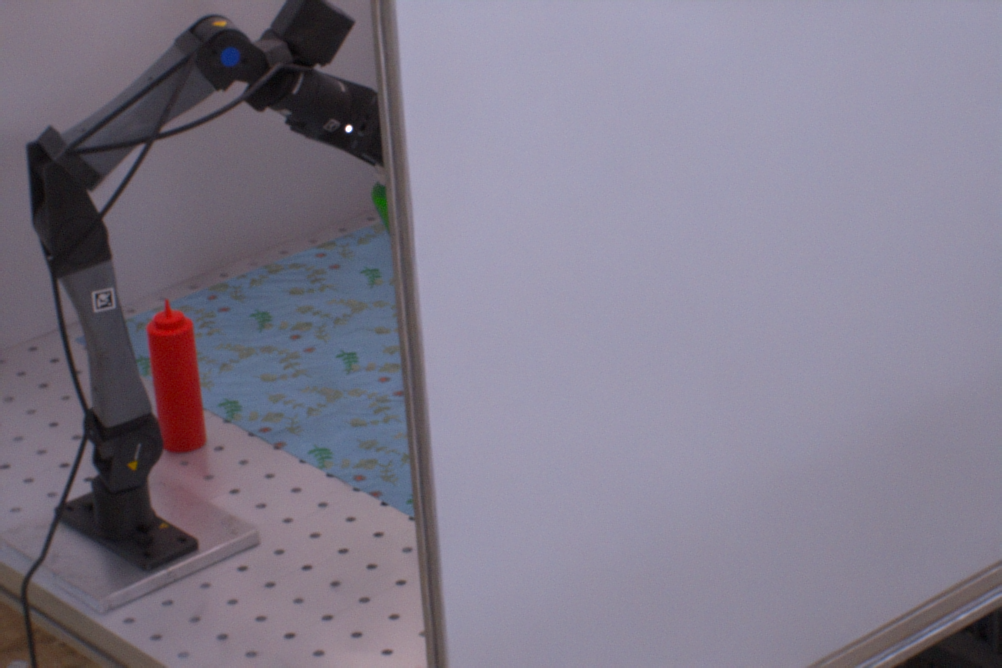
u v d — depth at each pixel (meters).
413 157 2.518
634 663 2.892
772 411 2.920
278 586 3.291
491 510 2.701
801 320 2.910
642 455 2.814
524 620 2.771
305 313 3.933
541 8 2.566
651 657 2.906
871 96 2.884
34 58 3.792
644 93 2.678
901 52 2.894
